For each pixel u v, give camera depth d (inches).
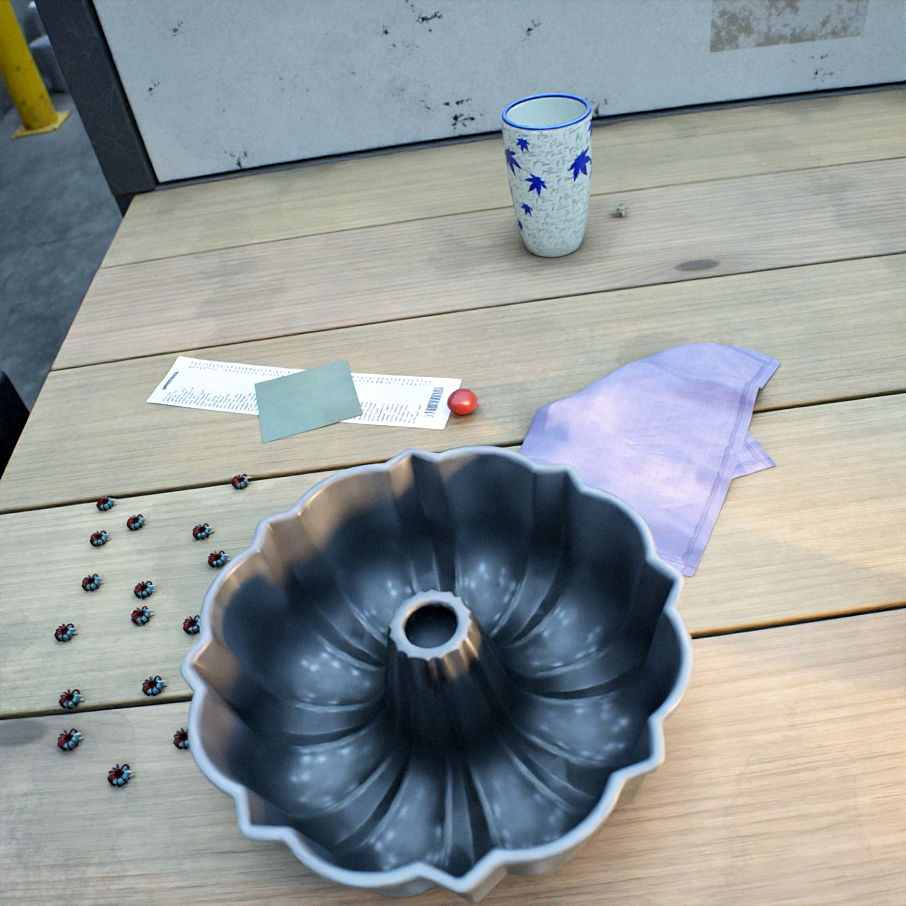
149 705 20.94
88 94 39.26
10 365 95.51
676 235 33.60
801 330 28.26
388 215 37.79
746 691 18.98
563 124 29.19
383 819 17.46
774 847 16.39
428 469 20.54
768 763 17.68
